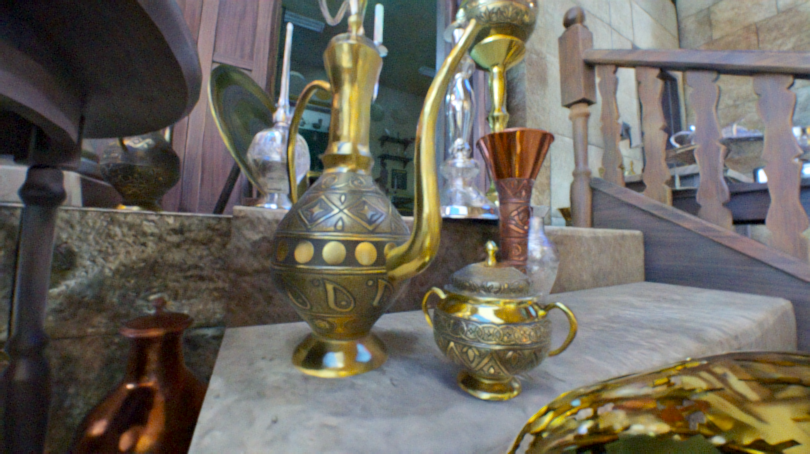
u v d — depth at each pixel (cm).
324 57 30.8
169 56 23.9
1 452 29.8
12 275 46.6
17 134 33.2
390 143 519.7
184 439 41.0
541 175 180.6
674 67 85.3
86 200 57.7
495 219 53.2
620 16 247.8
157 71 26.2
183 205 98.1
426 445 16.7
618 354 30.7
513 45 111.6
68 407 48.5
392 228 26.3
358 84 29.8
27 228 32.6
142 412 39.7
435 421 19.1
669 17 305.1
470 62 60.7
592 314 47.4
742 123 265.0
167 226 57.4
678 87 301.3
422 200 23.5
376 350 27.9
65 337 49.9
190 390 45.6
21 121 33.1
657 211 87.0
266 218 39.1
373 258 24.2
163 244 56.9
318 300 23.7
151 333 42.5
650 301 57.7
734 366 7.3
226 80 66.2
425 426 18.5
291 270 23.7
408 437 17.4
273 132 42.0
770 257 65.4
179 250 58.1
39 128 32.4
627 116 240.4
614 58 99.0
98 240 52.1
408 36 385.2
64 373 48.6
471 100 60.1
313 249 23.4
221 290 61.2
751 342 41.0
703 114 79.0
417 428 18.3
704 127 78.7
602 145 217.6
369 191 27.7
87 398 49.8
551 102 190.8
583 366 27.7
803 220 61.9
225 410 19.1
